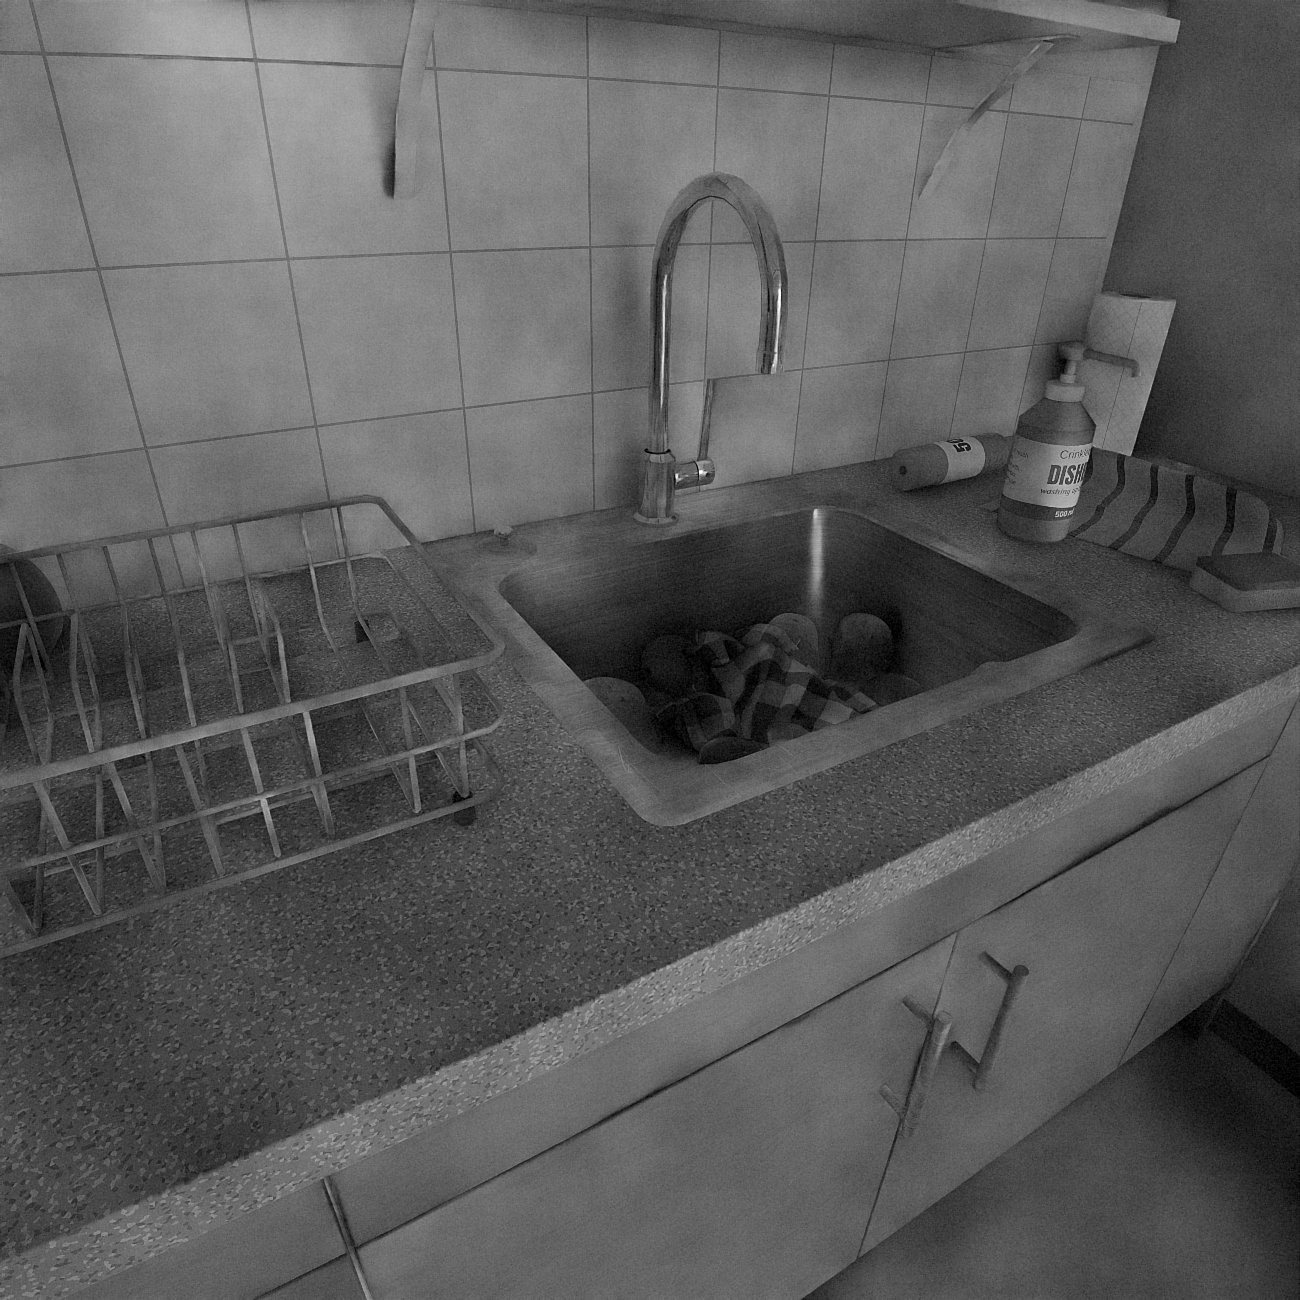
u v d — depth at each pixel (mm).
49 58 599
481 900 475
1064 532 941
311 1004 414
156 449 751
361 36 689
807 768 579
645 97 826
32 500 720
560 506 987
